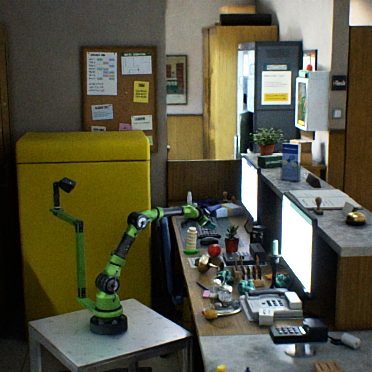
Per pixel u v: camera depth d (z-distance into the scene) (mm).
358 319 2633
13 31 4722
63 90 4827
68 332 3053
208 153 9083
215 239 3867
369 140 6148
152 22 4779
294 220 2957
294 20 7301
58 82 4814
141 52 4801
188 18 9523
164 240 3808
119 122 4887
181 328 3089
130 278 4368
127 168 4237
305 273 2781
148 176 4268
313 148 6630
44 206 4215
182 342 2991
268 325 2693
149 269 4375
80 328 3097
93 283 4344
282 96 7030
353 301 2616
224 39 8040
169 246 3834
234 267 3332
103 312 3020
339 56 5972
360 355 2423
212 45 8449
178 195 4999
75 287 4333
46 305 4331
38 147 4150
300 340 2405
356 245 2586
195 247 3696
